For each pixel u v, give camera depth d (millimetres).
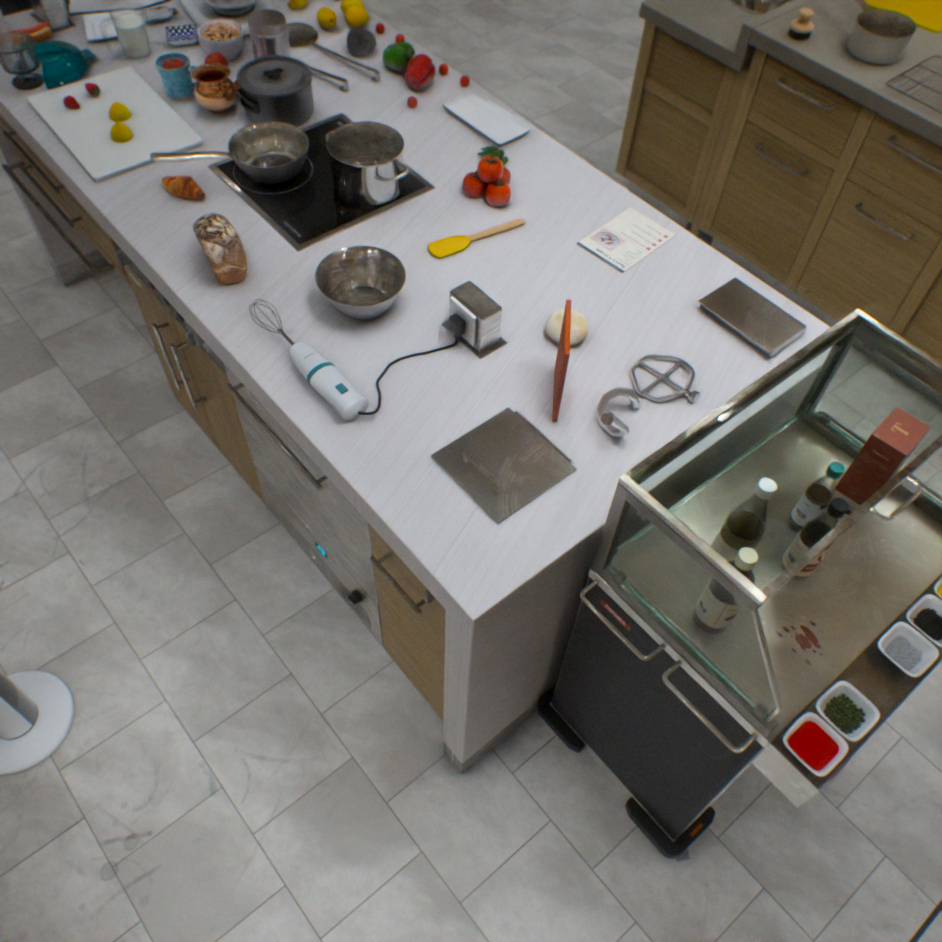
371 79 2477
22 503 2666
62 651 2386
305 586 2531
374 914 2030
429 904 2047
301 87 2240
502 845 2130
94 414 2884
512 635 1693
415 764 2237
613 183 2235
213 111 2344
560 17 4613
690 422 1763
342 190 2114
